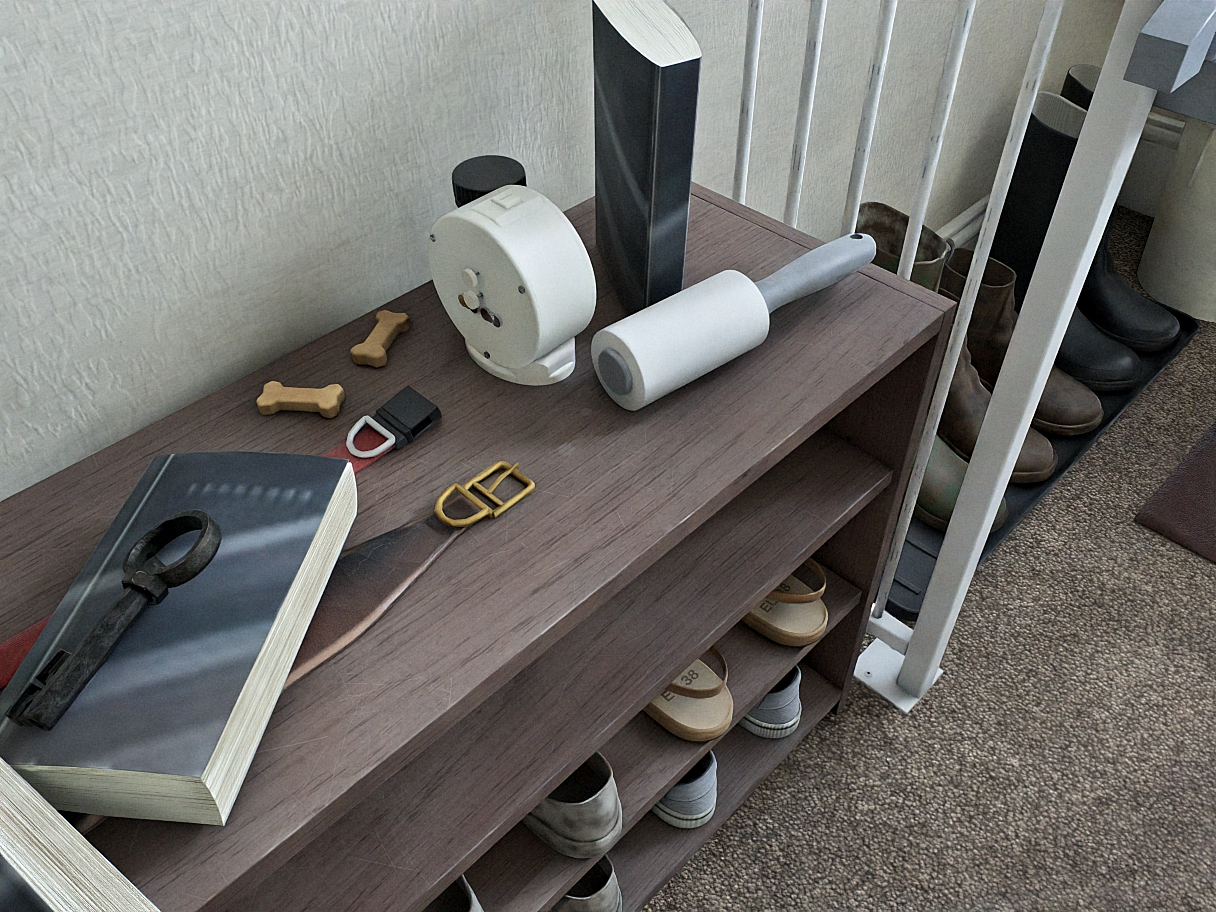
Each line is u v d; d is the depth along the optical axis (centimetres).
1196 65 56.1
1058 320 70.6
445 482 56.8
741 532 74.1
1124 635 109.6
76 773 40.0
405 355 65.1
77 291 55.9
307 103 60.3
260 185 60.7
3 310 53.5
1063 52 139.8
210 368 64.5
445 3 63.9
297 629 46.8
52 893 33.5
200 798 40.1
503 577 51.8
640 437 59.3
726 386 62.6
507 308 58.8
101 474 57.5
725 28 84.9
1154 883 90.4
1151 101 61.1
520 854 72.4
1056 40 136.1
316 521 48.2
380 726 45.7
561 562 52.5
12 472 58.4
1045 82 140.5
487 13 66.6
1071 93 132.9
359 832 57.9
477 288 60.0
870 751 99.8
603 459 58.0
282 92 58.8
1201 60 56.3
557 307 58.0
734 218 76.8
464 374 63.6
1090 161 63.3
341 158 63.9
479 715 63.3
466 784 60.0
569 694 64.3
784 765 98.8
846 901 89.4
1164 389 138.9
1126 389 135.9
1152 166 165.7
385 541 53.2
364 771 44.1
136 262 57.5
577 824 69.0
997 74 128.0
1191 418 134.6
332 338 66.4
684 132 58.2
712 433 59.5
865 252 67.5
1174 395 138.0
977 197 143.2
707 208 77.9
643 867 87.0
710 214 77.3
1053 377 131.7
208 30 54.1
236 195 59.9
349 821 58.4
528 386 62.8
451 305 63.3
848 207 79.4
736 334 61.0
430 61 65.2
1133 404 136.7
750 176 98.6
